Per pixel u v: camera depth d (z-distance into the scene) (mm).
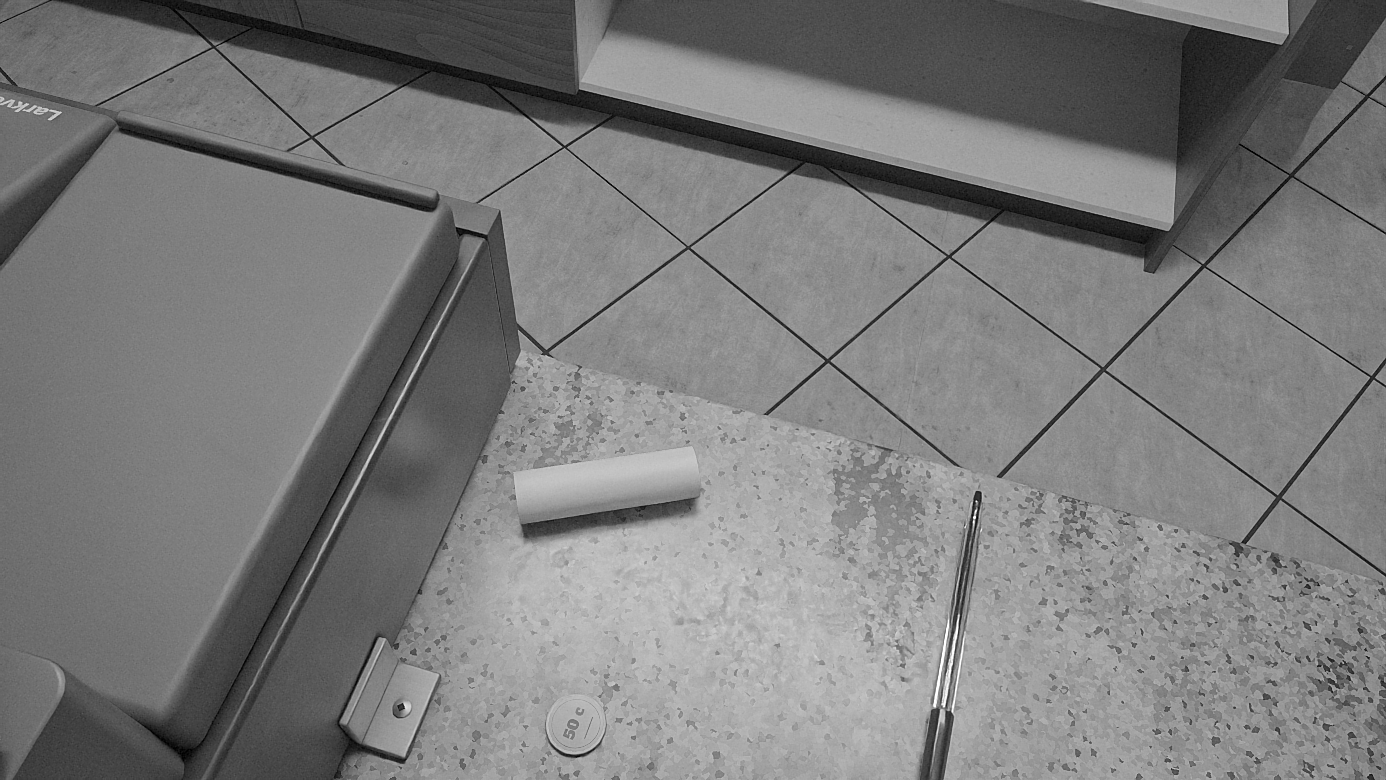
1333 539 1533
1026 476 1562
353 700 401
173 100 1873
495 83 1927
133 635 298
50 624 299
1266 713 448
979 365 1663
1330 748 442
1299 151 1958
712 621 456
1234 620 470
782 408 1602
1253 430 1626
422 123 1876
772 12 1905
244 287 364
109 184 385
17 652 243
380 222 383
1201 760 436
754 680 444
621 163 1851
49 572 307
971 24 1917
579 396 513
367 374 355
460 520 475
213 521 318
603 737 428
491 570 463
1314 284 1789
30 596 303
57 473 324
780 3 1919
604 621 454
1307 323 1743
